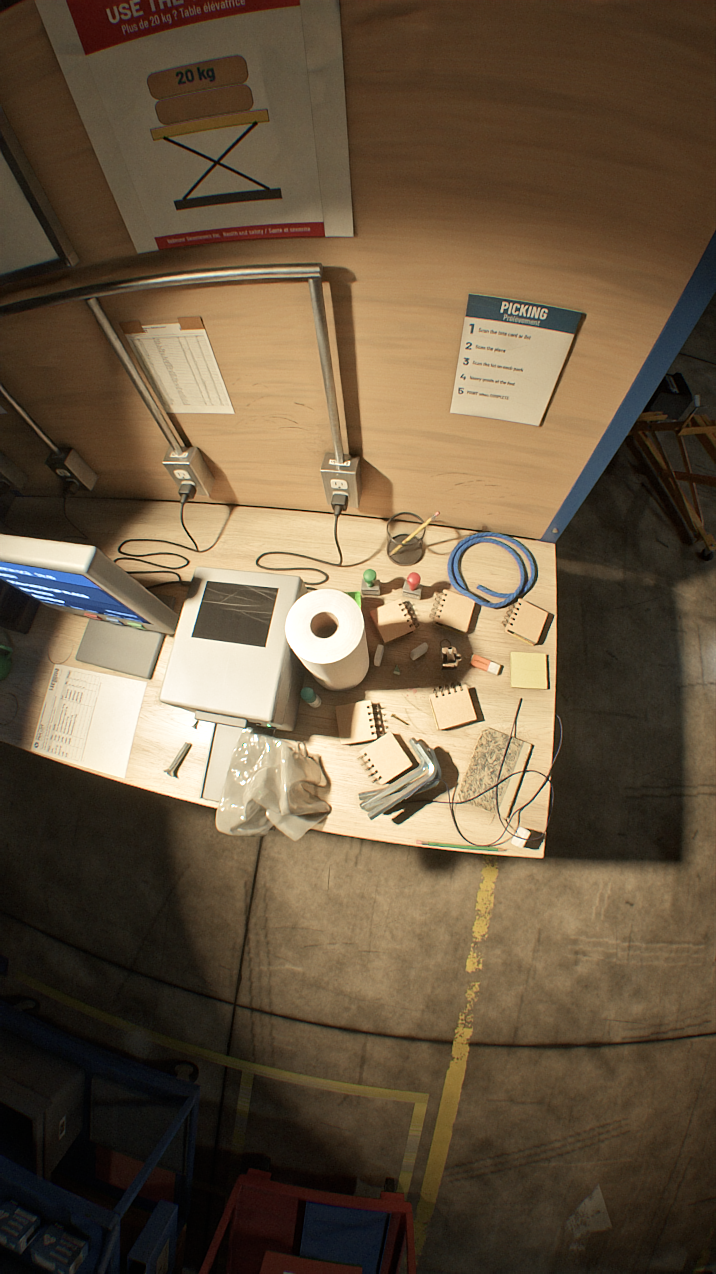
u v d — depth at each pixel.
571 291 0.417
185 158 0.311
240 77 0.238
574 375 0.533
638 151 0.255
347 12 0.187
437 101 0.254
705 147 0.229
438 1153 1.081
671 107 0.208
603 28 0.167
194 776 0.794
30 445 0.835
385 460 0.790
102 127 0.268
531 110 0.247
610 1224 0.867
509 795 0.759
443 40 0.203
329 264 0.437
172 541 0.983
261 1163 1.019
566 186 0.307
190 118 0.272
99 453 0.855
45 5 0.144
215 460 0.852
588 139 0.258
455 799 0.770
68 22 0.164
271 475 0.883
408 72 0.233
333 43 0.211
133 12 0.170
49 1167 0.685
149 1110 0.972
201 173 0.328
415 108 0.263
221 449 0.815
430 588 0.920
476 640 0.877
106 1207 0.789
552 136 0.265
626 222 0.323
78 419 0.746
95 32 0.179
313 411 0.691
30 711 0.842
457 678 0.851
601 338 0.466
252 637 0.695
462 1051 1.250
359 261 0.430
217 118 0.274
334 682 0.764
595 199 0.311
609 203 0.310
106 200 0.350
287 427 0.737
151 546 0.981
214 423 0.743
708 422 1.689
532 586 0.916
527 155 0.287
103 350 0.579
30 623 0.909
